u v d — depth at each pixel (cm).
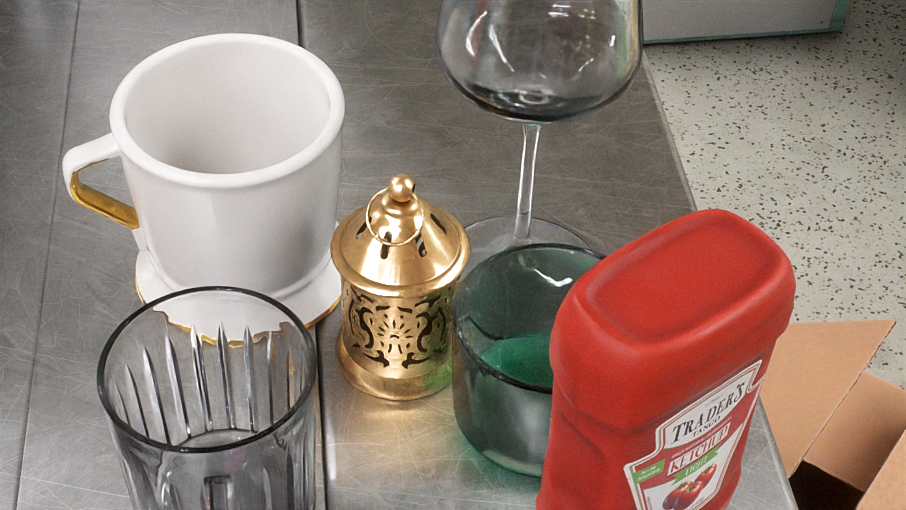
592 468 48.2
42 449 60.2
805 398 135.1
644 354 43.2
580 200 72.1
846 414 142.3
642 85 78.9
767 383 140.8
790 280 46.0
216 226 59.6
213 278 62.4
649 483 48.3
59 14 81.9
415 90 78.0
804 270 198.5
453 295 60.3
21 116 75.4
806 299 194.5
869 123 221.6
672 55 232.3
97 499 58.5
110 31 80.9
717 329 44.1
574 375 45.0
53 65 78.5
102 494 58.7
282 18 82.2
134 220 63.6
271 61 64.7
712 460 50.4
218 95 66.1
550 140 75.3
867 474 137.2
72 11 82.1
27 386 62.6
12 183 71.7
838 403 131.7
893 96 226.5
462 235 60.3
